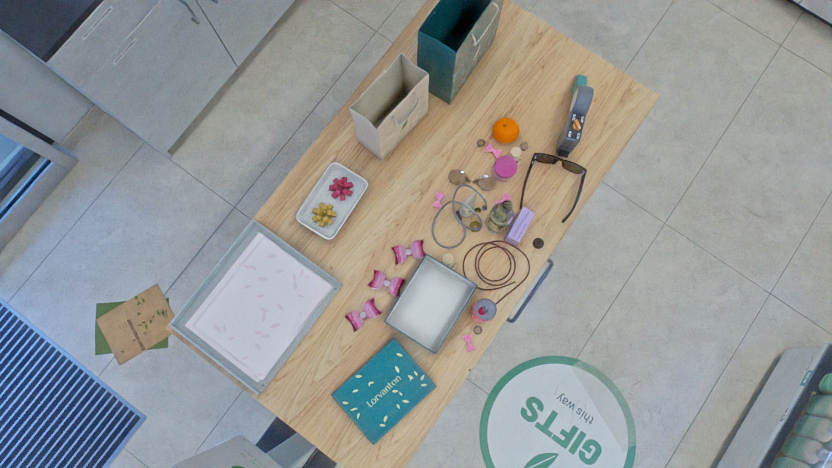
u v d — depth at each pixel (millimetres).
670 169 2532
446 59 1435
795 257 2453
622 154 2546
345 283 1558
